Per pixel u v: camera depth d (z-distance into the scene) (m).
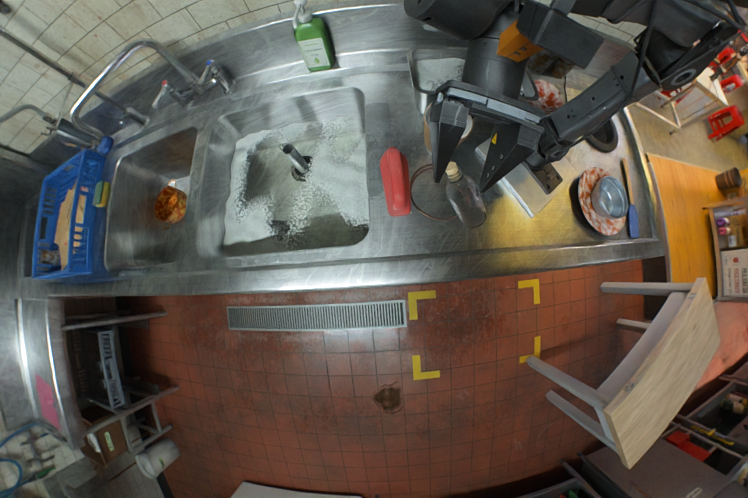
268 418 1.301
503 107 0.177
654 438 0.560
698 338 0.592
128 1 0.204
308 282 0.494
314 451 1.283
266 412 1.305
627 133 0.547
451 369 1.329
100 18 0.198
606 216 0.473
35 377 0.473
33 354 0.484
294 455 1.279
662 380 0.583
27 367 0.475
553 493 1.002
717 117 1.365
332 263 0.504
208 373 1.323
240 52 0.451
